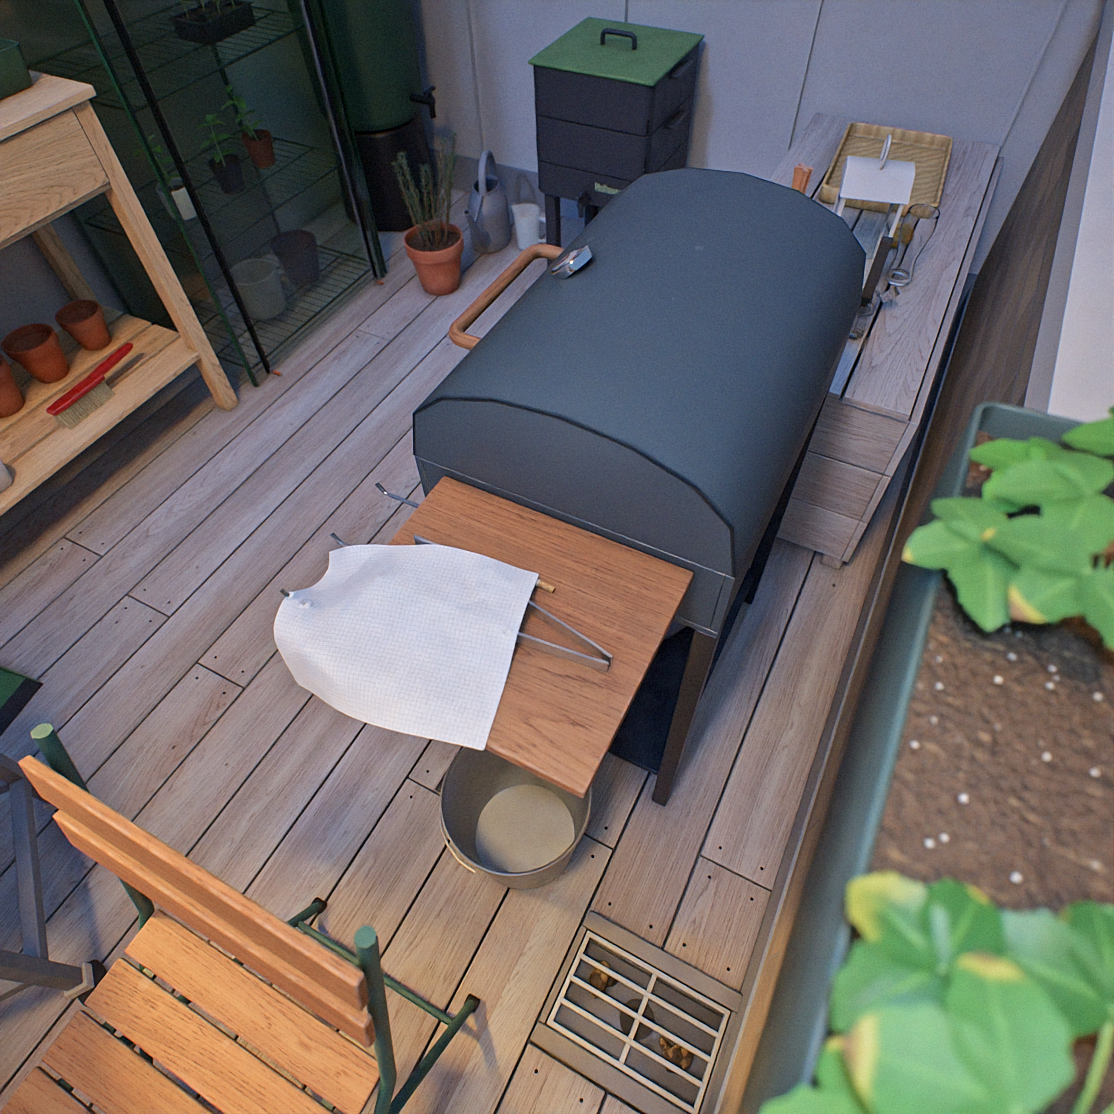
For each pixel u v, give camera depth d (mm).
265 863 1389
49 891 1359
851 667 1486
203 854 1393
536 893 1339
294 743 1525
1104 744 329
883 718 349
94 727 1557
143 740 1537
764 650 1636
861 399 1367
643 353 787
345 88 2351
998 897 292
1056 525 309
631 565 814
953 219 1747
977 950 227
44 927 1155
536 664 741
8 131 1392
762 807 1425
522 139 2656
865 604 1675
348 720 1554
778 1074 283
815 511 1643
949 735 334
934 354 1480
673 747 1195
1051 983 222
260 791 1465
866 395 1373
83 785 735
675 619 902
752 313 853
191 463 2032
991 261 2025
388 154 2546
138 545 1858
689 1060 1170
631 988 1212
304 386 2222
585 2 2223
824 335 908
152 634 1699
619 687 723
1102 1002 217
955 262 1636
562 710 710
